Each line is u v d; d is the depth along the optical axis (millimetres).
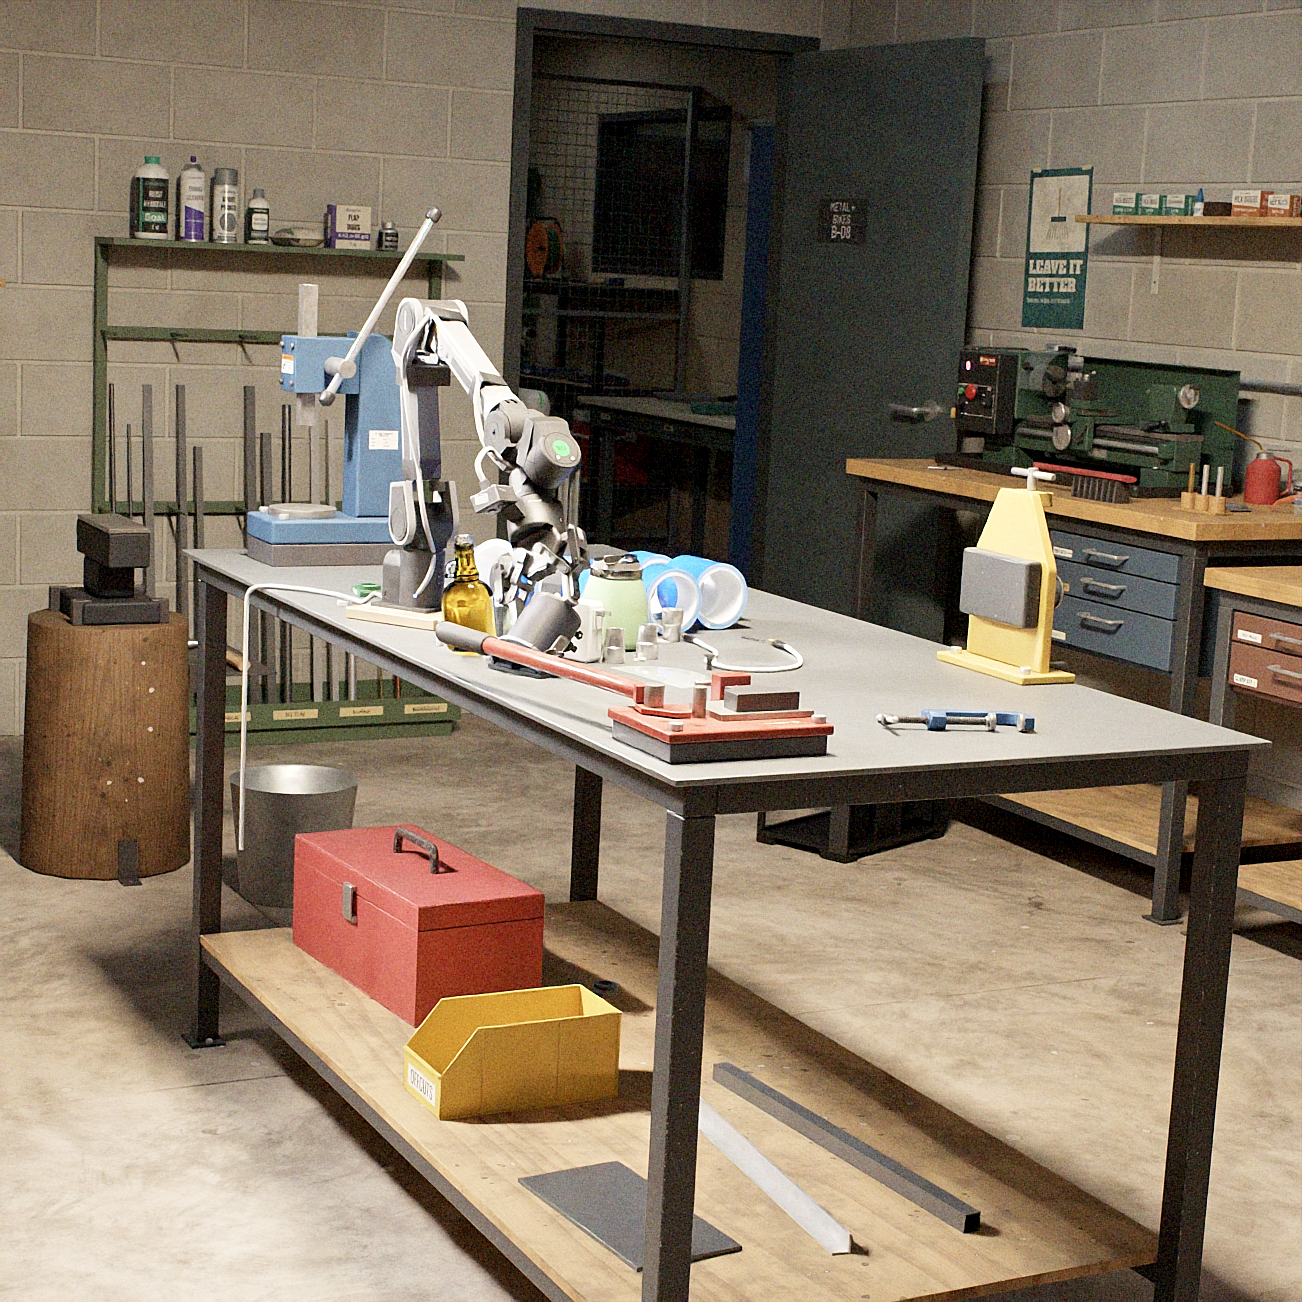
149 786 5098
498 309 6930
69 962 4509
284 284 6620
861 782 2553
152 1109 3776
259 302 6595
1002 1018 4458
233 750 6442
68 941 4642
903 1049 4252
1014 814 6152
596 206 12178
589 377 11492
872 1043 4276
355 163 6655
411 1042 3354
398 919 3656
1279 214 5484
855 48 6920
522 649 2794
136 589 5250
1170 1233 2900
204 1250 3261
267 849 4916
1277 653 4825
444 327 3213
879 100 6823
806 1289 2768
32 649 5081
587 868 4380
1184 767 2760
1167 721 2877
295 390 3829
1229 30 5787
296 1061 4030
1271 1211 3591
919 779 2587
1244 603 4904
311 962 3925
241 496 6666
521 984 3707
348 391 3871
